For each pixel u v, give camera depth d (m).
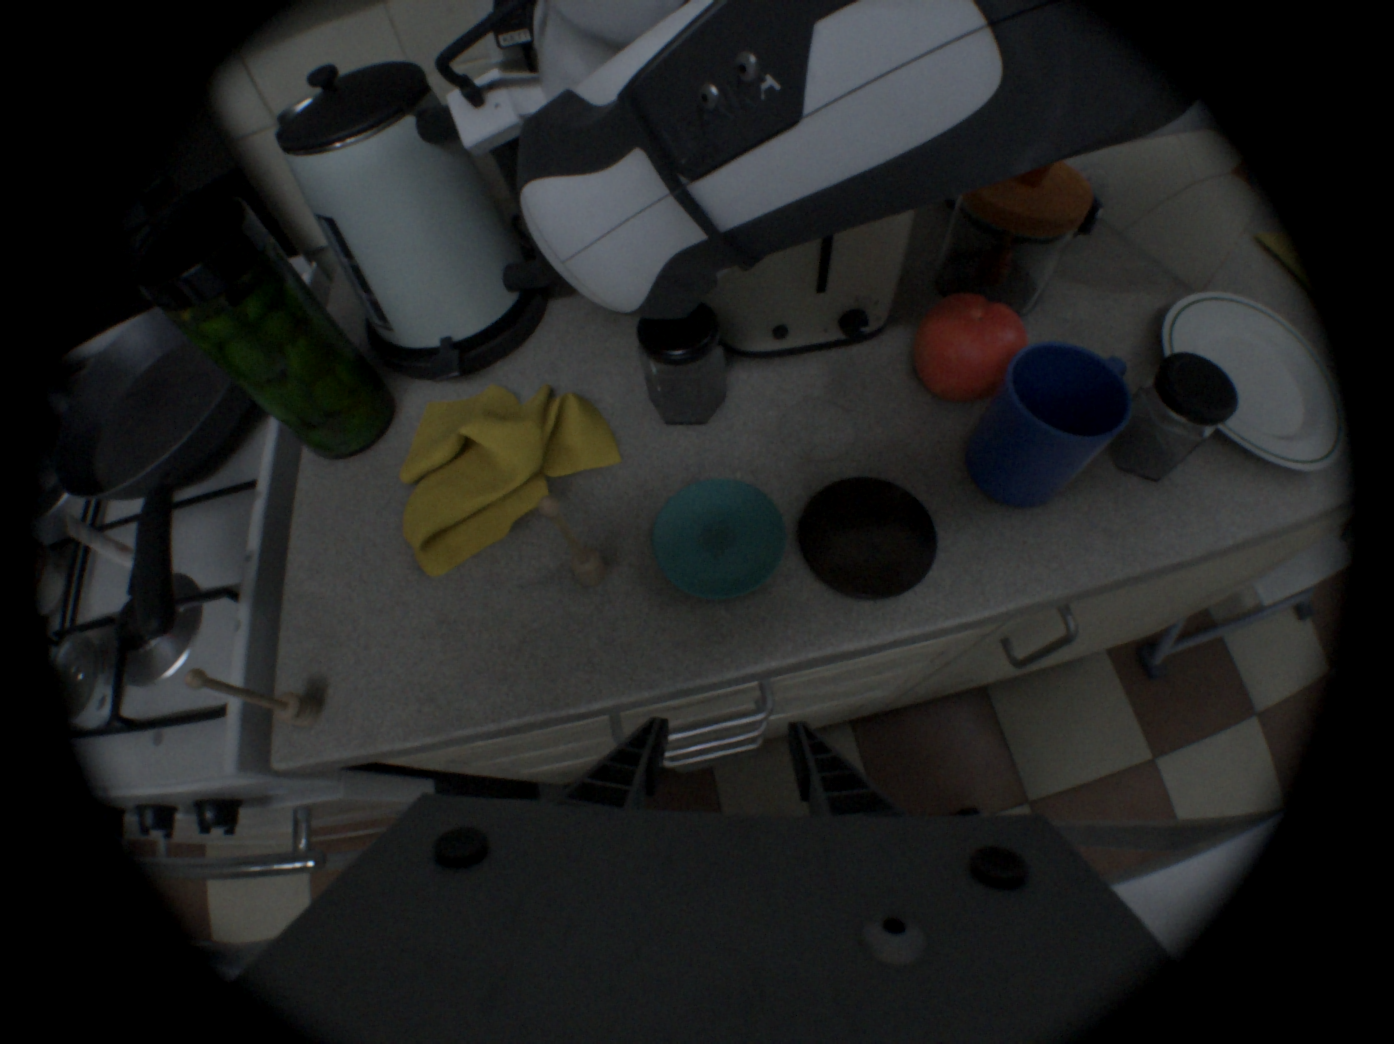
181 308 0.318
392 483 0.471
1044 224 0.400
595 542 0.430
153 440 0.519
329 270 0.674
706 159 0.143
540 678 0.387
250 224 0.327
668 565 0.403
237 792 0.439
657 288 0.215
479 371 0.519
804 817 0.071
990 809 1.091
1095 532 0.400
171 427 0.524
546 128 0.189
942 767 1.137
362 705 0.387
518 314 0.522
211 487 0.537
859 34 0.095
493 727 0.375
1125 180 0.509
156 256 0.317
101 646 0.435
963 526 0.411
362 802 0.533
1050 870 0.057
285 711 0.362
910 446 0.446
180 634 0.461
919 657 0.599
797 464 0.446
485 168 0.606
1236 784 1.043
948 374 0.417
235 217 0.321
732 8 0.107
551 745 0.612
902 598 0.391
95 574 0.503
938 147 0.105
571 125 0.177
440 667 0.396
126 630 0.441
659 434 0.470
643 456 0.462
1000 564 0.396
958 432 0.448
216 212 0.329
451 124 0.358
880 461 0.442
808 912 0.053
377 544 0.445
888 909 0.053
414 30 0.467
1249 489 0.403
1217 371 0.356
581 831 0.067
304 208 0.589
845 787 0.130
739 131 0.130
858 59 0.099
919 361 0.436
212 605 0.475
